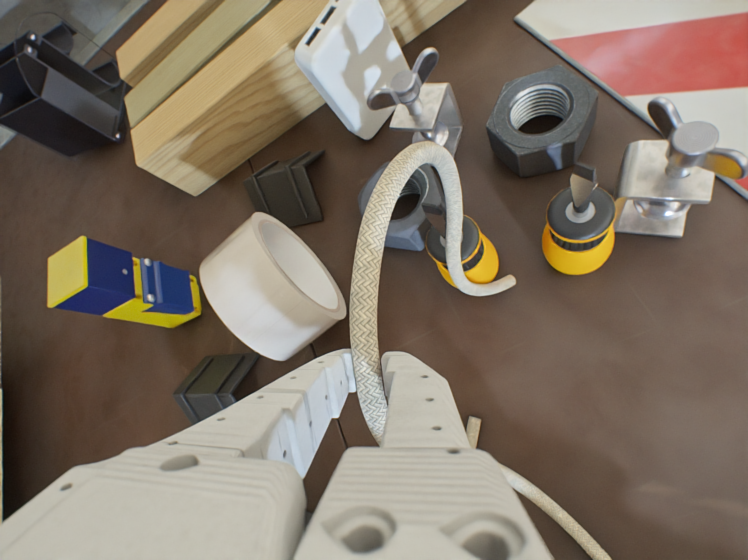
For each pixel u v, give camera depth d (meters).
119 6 0.585
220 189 0.410
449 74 0.320
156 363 0.394
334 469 0.288
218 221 0.400
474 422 0.247
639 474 0.213
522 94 0.256
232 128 0.362
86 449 0.411
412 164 0.120
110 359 0.426
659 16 0.257
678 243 0.228
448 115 0.290
